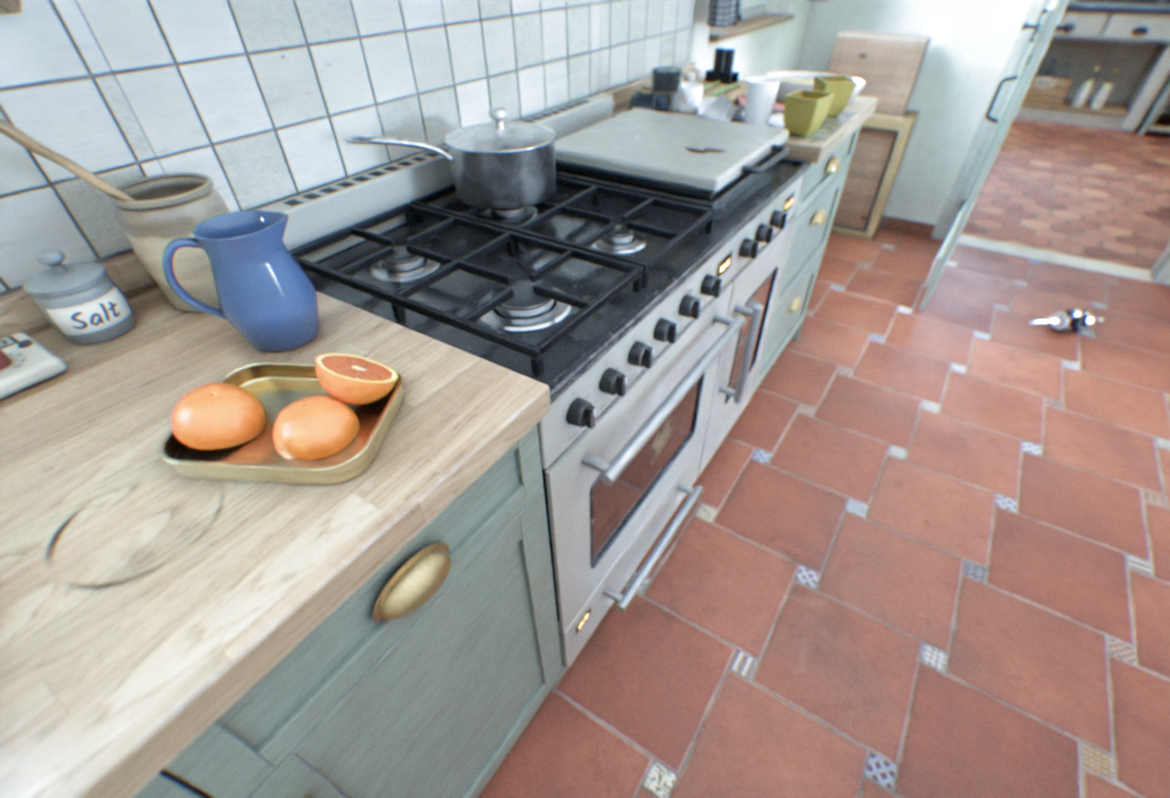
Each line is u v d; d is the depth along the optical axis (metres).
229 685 0.384
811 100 1.286
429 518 0.511
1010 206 3.415
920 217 3.034
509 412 0.577
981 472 1.723
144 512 0.479
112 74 0.694
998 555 1.491
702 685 1.238
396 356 0.657
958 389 2.039
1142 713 1.185
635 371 0.878
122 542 0.455
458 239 1.015
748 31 2.180
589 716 1.190
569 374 0.680
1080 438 1.835
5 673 0.374
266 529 0.464
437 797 0.853
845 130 1.450
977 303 2.516
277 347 0.655
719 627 1.342
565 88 1.420
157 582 0.427
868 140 2.798
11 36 0.610
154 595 0.418
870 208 2.984
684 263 0.932
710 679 1.247
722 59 1.748
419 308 0.749
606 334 0.749
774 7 2.569
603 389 0.777
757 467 1.746
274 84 0.848
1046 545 1.514
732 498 1.650
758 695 1.220
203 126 0.795
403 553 0.539
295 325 0.645
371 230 1.012
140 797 0.385
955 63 2.594
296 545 0.452
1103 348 2.233
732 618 1.359
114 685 0.367
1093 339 2.284
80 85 0.669
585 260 0.876
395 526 0.474
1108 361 2.165
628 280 0.806
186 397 0.517
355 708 0.566
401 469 0.516
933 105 2.727
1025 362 2.164
